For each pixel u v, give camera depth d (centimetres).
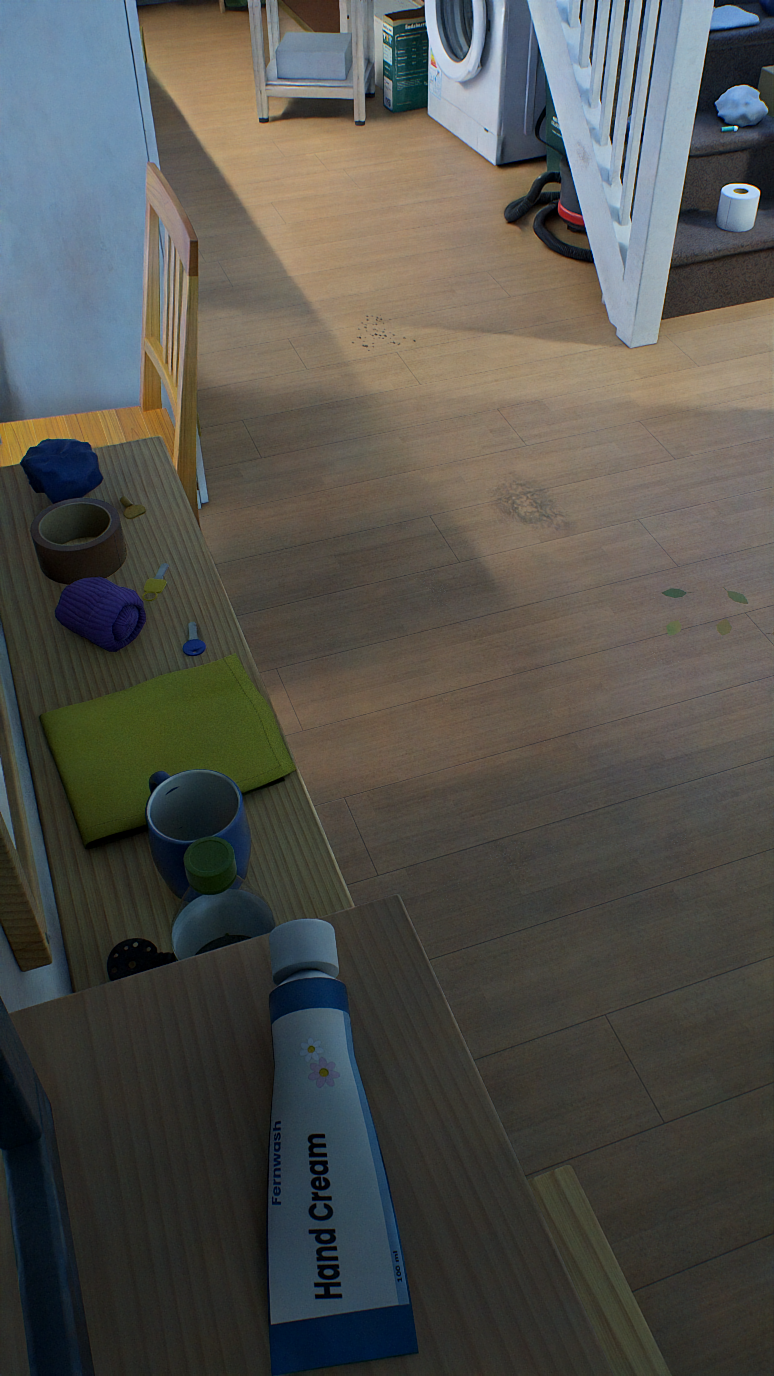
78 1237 44.3
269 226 400.3
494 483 291.9
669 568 267.4
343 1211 43.7
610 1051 183.2
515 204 402.3
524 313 354.3
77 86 214.5
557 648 248.9
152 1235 44.3
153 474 144.7
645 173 307.9
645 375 327.8
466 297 362.0
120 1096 48.2
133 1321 42.2
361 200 414.8
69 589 120.2
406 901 203.6
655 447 302.3
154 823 97.9
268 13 469.7
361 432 309.0
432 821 216.1
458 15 435.0
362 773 224.6
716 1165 170.4
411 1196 45.2
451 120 453.0
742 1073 180.4
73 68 212.3
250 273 375.4
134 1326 42.1
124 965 94.4
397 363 334.1
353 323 351.1
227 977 52.1
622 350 337.8
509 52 406.3
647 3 292.2
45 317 241.0
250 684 116.2
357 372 330.8
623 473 294.3
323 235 394.8
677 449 301.6
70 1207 45.1
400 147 449.4
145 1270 43.4
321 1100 45.4
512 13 397.9
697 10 277.9
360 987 51.7
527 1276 43.1
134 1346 41.6
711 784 221.6
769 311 353.3
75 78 213.5
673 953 195.6
